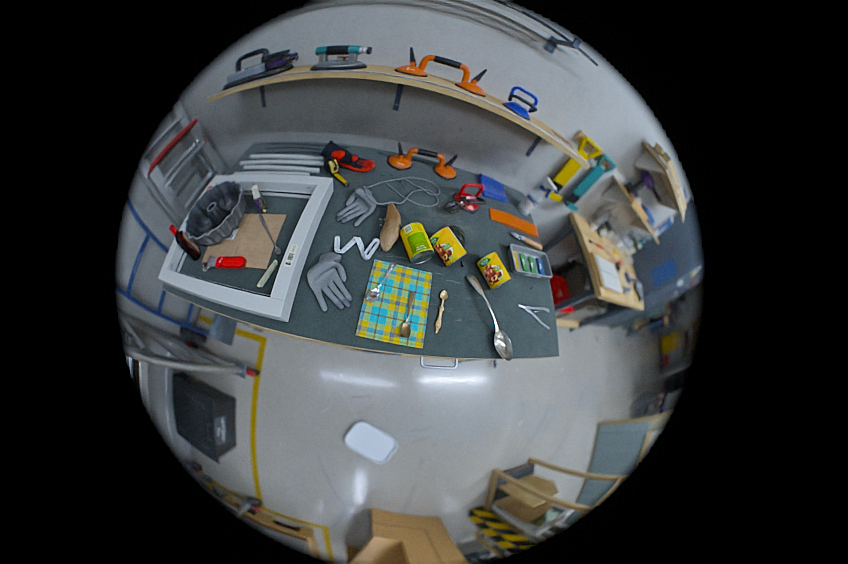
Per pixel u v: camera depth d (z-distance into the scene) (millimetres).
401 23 297
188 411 509
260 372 1030
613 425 1048
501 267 594
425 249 555
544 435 1209
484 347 555
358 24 288
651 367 1993
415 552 355
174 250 373
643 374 1828
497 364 1420
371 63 464
